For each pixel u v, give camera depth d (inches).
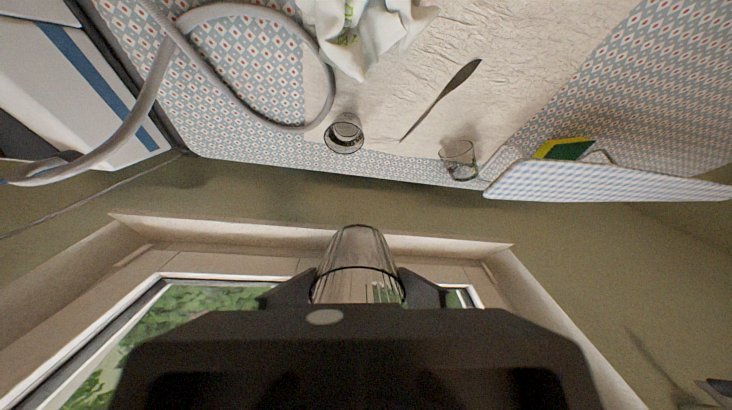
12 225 13.27
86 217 14.81
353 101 11.35
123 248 16.00
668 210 32.90
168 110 11.77
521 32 8.79
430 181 17.31
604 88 10.82
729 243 27.43
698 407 10.41
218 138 13.45
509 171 11.37
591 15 8.32
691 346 14.11
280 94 11.02
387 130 12.96
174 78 10.31
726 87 10.81
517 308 18.28
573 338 13.99
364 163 15.47
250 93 10.96
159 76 9.03
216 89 10.78
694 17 8.41
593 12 8.25
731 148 14.37
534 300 16.95
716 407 10.46
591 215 30.94
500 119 12.34
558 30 8.74
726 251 27.54
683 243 27.99
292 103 11.45
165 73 10.11
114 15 8.28
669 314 16.32
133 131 8.69
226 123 12.50
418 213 23.01
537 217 27.25
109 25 8.55
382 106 11.60
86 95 9.13
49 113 8.11
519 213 27.36
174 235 17.41
